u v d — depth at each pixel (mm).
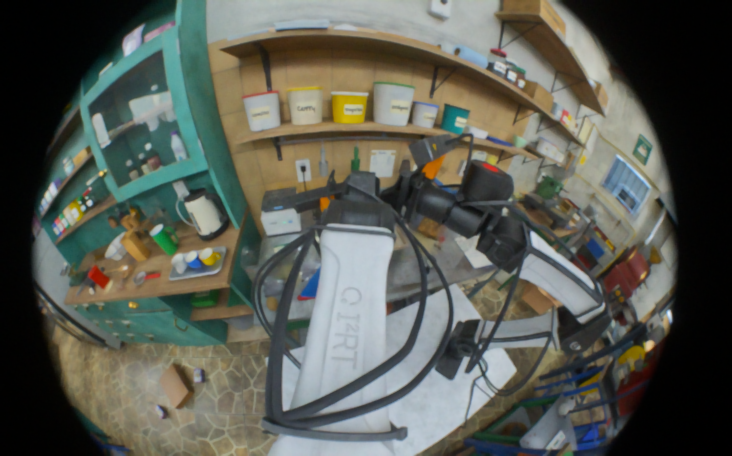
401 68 604
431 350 485
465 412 352
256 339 1173
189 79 301
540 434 399
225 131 634
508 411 846
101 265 533
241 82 503
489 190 195
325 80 601
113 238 665
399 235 867
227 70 441
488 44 472
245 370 1072
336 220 161
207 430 702
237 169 790
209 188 778
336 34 333
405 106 584
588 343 138
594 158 1167
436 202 262
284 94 603
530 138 985
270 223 776
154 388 760
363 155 928
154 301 585
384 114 614
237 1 210
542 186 1373
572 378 590
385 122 637
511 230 209
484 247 230
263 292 630
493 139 799
